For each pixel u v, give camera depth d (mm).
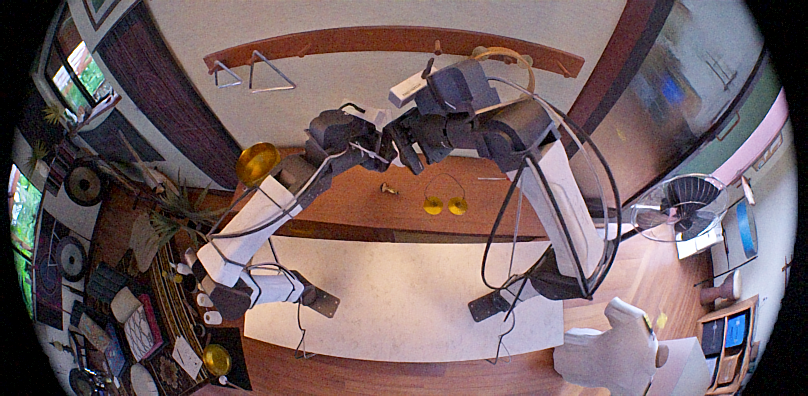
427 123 365
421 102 344
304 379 1049
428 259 728
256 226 299
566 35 430
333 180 888
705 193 309
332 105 761
